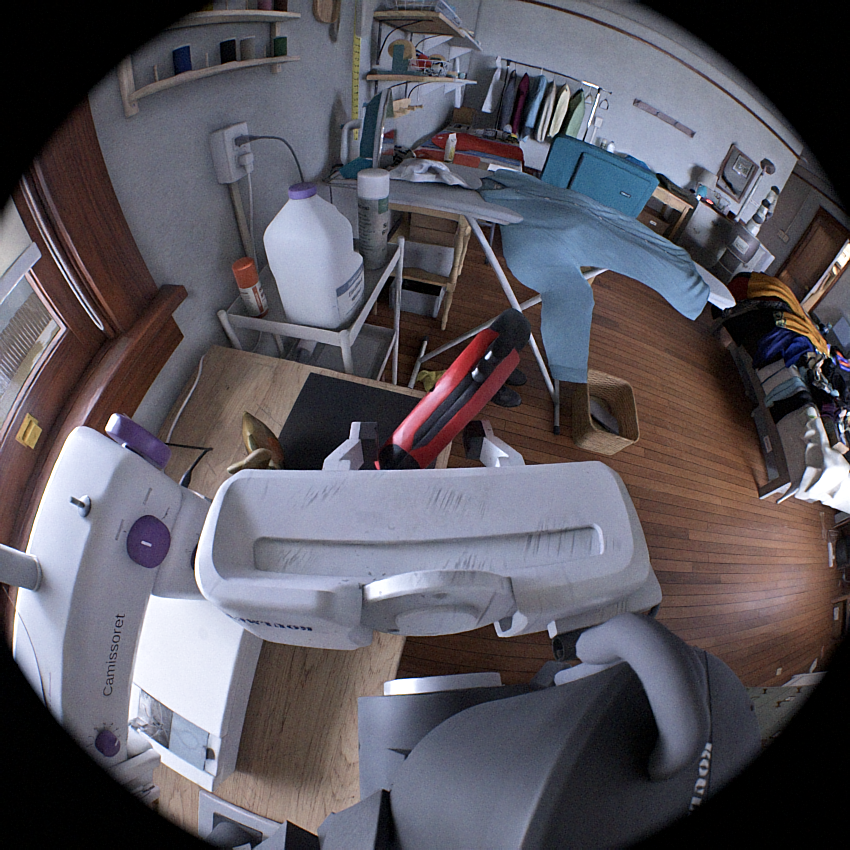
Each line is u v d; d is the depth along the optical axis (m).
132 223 0.293
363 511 0.129
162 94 0.192
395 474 0.146
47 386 0.243
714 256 2.497
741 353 1.737
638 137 2.078
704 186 2.020
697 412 1.629
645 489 1.333
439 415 0.169
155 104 0.195
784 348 1.230
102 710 0.085
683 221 2.439
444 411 0.168
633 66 1.358
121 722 0.098
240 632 0.275
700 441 1.519
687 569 1.136
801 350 1.107
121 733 0.092
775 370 1.315
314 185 0.384
